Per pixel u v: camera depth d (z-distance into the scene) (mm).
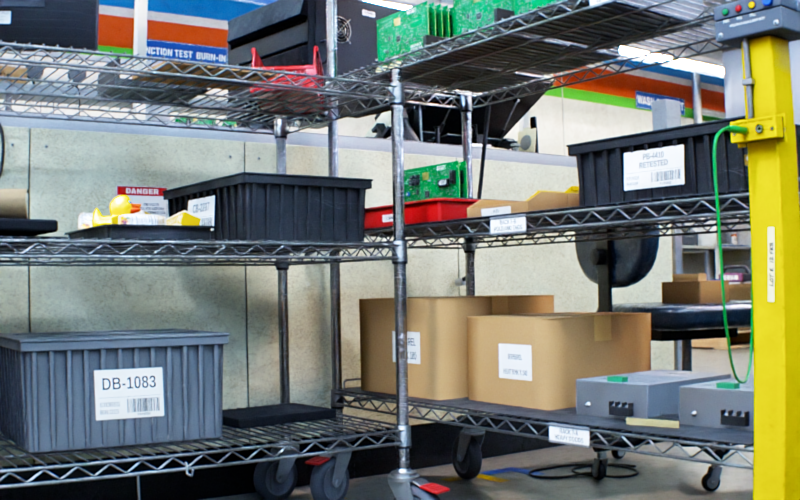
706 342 7077
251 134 2472
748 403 1491
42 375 1649
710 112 11281
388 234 2398
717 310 2379
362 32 2683
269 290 2449
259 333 2427
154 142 2286
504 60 2179
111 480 2234
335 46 2351
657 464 2690
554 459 2840
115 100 1916
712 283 2462
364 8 2692
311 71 2044
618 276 2462
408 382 2142
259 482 2297
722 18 1267
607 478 2527
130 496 2259
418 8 2189
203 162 2359
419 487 1927
